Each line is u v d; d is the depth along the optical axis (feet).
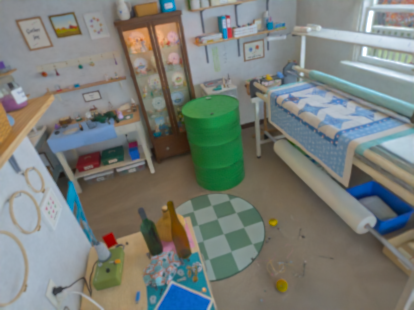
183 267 4.101
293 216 7.809
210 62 10.968
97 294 3.922
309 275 6.209
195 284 3.834
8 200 2.905
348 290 5.796
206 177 9.089
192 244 4.453
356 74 8.685
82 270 4.293
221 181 9.038
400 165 5.291
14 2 8.297
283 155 8.564
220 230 7.729
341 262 6.372
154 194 9.620
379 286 5.775
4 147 1.991
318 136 5.891
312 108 6.403
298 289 5.968
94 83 9.867
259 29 10.311
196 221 8.168
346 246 6.719
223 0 9.257
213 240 7.456
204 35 10.001
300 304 5.690
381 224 6.521
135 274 4.120
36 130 9.608
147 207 9.068
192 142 8.579
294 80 9.378
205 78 11.240
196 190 9.475
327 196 6.687
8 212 2.861
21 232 2.866
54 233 3.719
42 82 9.587
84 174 10.267
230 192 9.122
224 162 8.648
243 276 6.422
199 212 8.484
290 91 7.568
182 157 11.542
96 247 4.006
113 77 10.186
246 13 10.428
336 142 5.330
